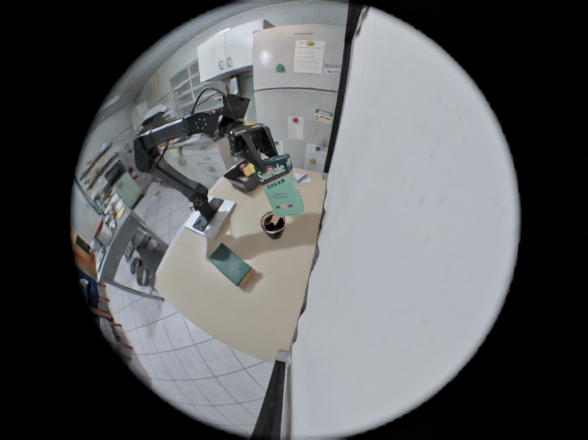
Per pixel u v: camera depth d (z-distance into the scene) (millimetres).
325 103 504
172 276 338
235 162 1415
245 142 259
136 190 1482
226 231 482
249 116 1195
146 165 199
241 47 353
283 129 689
